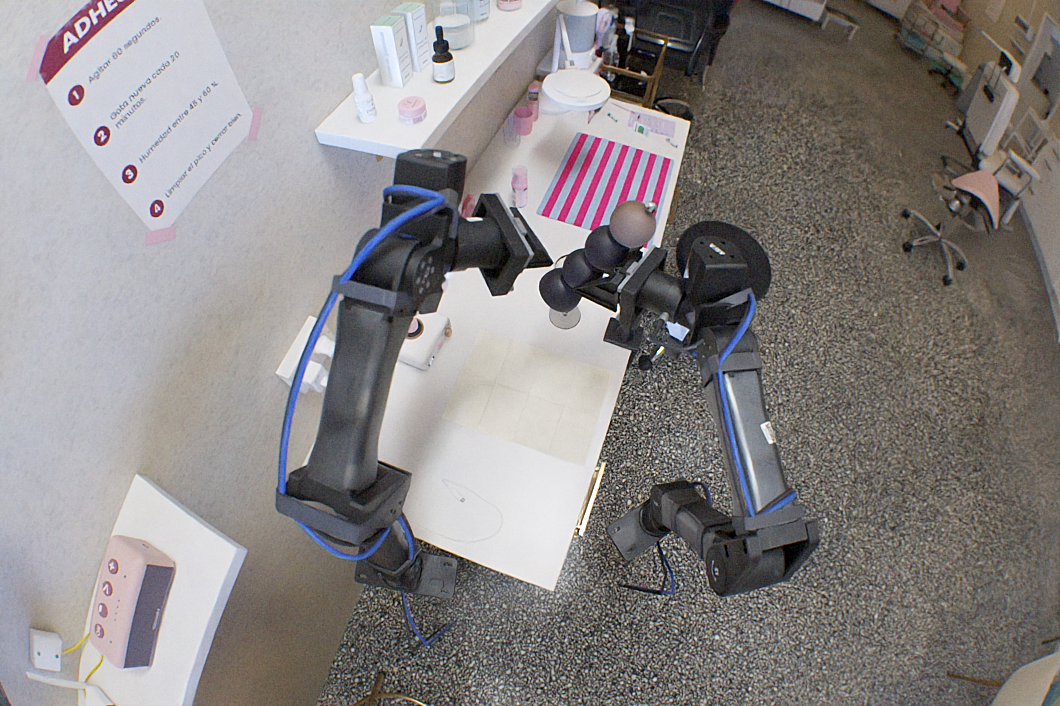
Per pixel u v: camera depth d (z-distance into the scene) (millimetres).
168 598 367
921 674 1210
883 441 1683
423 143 563
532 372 945
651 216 557
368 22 578
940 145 2839
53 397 293
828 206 2299
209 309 502
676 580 1442
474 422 893
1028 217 2469
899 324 1962
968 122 2068
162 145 350
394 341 393
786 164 2433
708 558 483
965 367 1870
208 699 605
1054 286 2115
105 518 379
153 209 370
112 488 389
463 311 1003
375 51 627
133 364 399
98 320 338
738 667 1299
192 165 400
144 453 438
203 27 329
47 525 284
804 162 2462
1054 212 2097
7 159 173
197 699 569
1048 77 2514
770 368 1820
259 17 393
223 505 617
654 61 1727
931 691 1162
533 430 891
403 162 396
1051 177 2099
